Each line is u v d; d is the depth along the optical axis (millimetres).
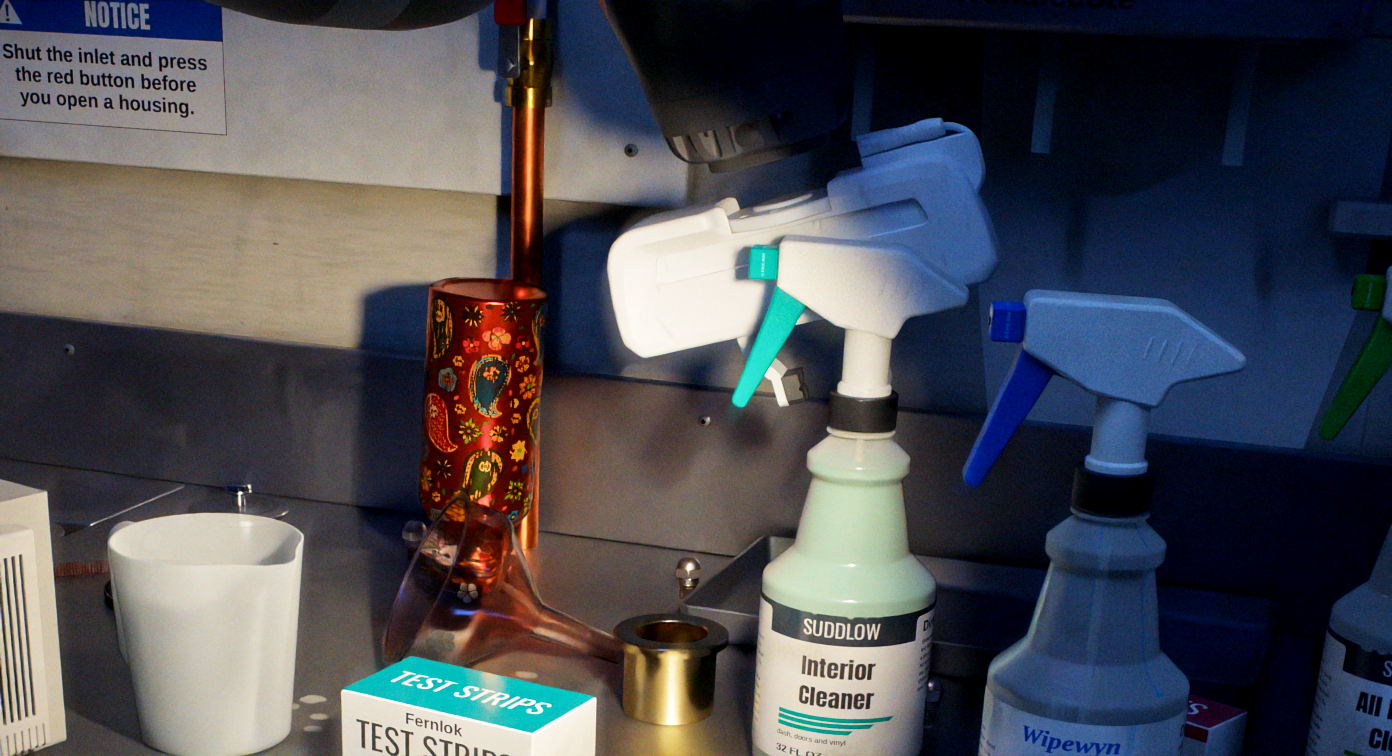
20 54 1538
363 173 1475
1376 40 1230
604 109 1395
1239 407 1334
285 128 1484
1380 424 1308
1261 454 1325
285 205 1526
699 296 1089
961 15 1182
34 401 1649
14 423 1663
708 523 1479
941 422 1392
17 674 1045
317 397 1556
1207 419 1344
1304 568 1341
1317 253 1284
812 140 1044
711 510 1474
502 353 1293
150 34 1494
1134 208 1313
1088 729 911
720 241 1074
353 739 1030
